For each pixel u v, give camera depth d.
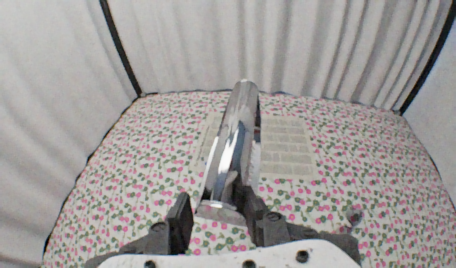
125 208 0.388
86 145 0.516
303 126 0.566
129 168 0.486
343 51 0.496
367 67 0.511
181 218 0.085
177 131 0.593
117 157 0.524
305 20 0.446
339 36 0.445
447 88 0.258
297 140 0.522
